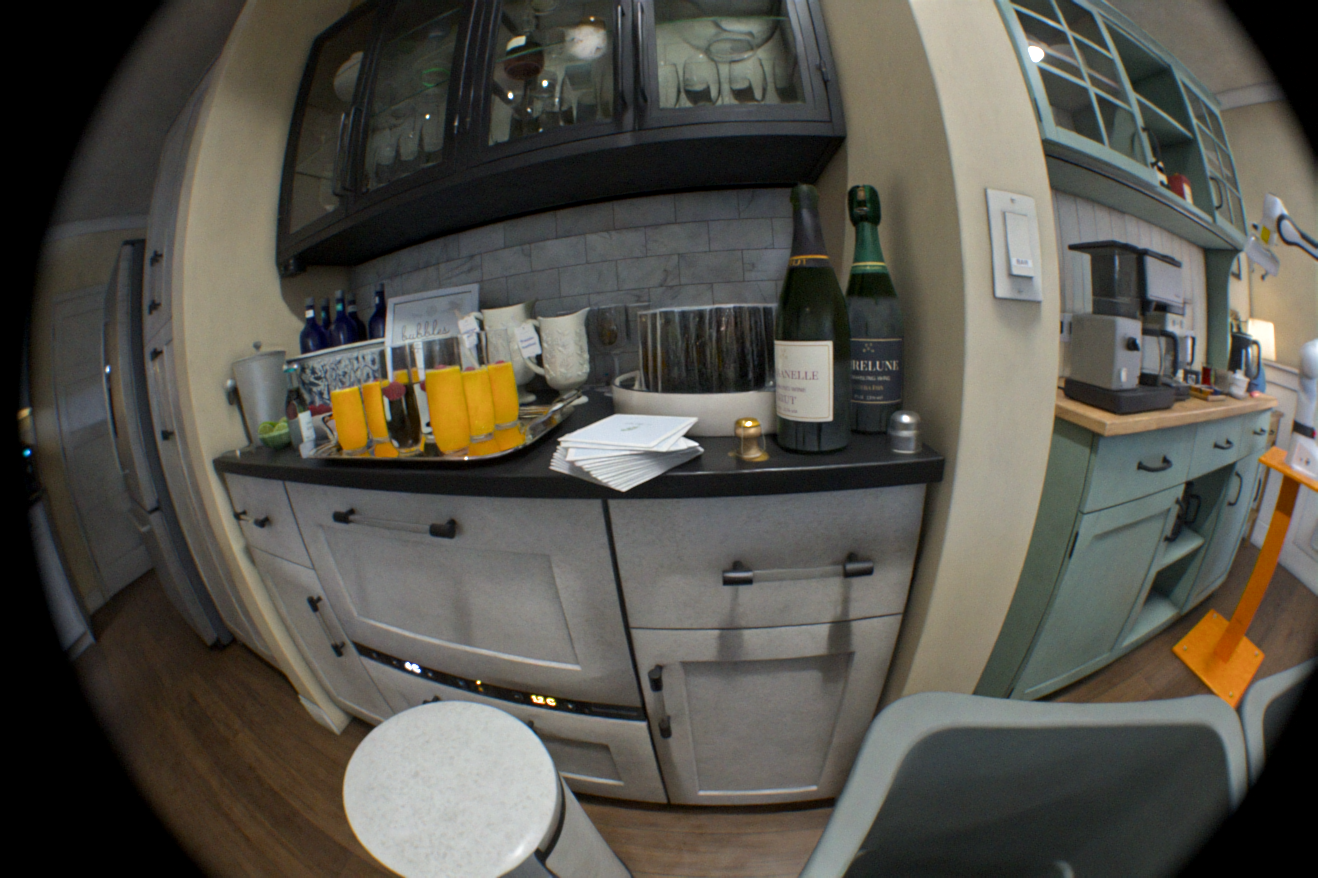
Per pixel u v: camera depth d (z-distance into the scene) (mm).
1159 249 766
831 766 581
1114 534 584
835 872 87
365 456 529
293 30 436
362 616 595
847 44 478
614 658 534
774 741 572
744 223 946
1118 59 393
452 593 543
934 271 402
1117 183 590
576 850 311
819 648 505
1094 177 618
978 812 143
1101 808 80
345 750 660
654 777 617
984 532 398
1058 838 96
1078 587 618
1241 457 477
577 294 1015
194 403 484
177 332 443
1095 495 560
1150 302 508
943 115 302
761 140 645
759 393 532
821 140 633
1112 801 76
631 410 618
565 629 536
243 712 565
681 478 434
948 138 308
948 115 300
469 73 599
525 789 318
